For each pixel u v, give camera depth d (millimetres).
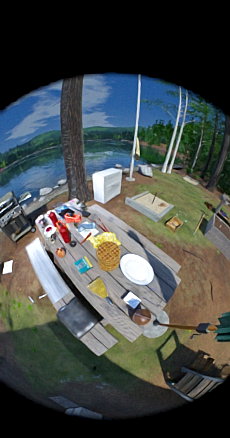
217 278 1579
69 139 1303
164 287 859
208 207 3228
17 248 1867
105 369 814
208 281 1564
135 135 2239
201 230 2364
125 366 849
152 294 827
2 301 1177
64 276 1614
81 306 989
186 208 2898
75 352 956
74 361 857
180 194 3462
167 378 583
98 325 913
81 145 1542
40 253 1353
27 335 960
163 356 898
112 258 767
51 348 929
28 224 2132
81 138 1401
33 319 1152
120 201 2802
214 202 3750
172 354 892
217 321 1055
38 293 1413
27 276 1550
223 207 3694
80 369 778
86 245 1086
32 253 1345
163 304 773
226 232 1875
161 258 1375
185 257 1877
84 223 1243
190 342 958
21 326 1024
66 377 626
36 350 838
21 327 1013
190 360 724
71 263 969
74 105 614
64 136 1268
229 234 1846
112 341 815
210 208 3082
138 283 862
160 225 2339
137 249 1078
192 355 782
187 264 1790
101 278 903
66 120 907
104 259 760
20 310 1184
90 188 3237
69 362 833
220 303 1257
